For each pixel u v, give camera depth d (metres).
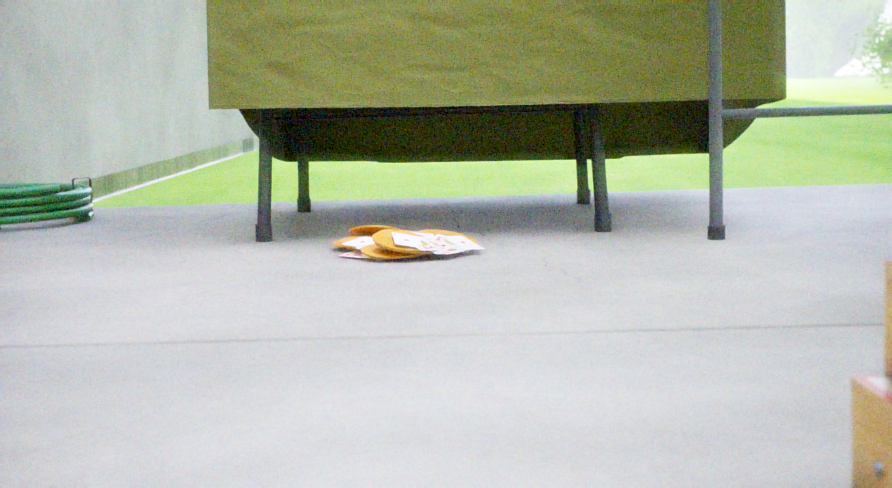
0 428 1.098
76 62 4.002
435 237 2.074
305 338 1.444
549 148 2.951
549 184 4.174
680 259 1.935
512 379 1.211
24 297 1.788
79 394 1.210
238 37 2.201
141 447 1.025
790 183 3.922
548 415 1.080
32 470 0.973
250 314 1.597
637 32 2.186
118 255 2.200
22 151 3.523
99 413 1.137
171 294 1.771
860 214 2.428
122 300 1.735
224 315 1.597
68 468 0.975
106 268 2.047
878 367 1.209
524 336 1.407
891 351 0.836
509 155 2.950
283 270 1.960
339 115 2.351
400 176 4.726
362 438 1.029
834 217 2.395
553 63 2.197
